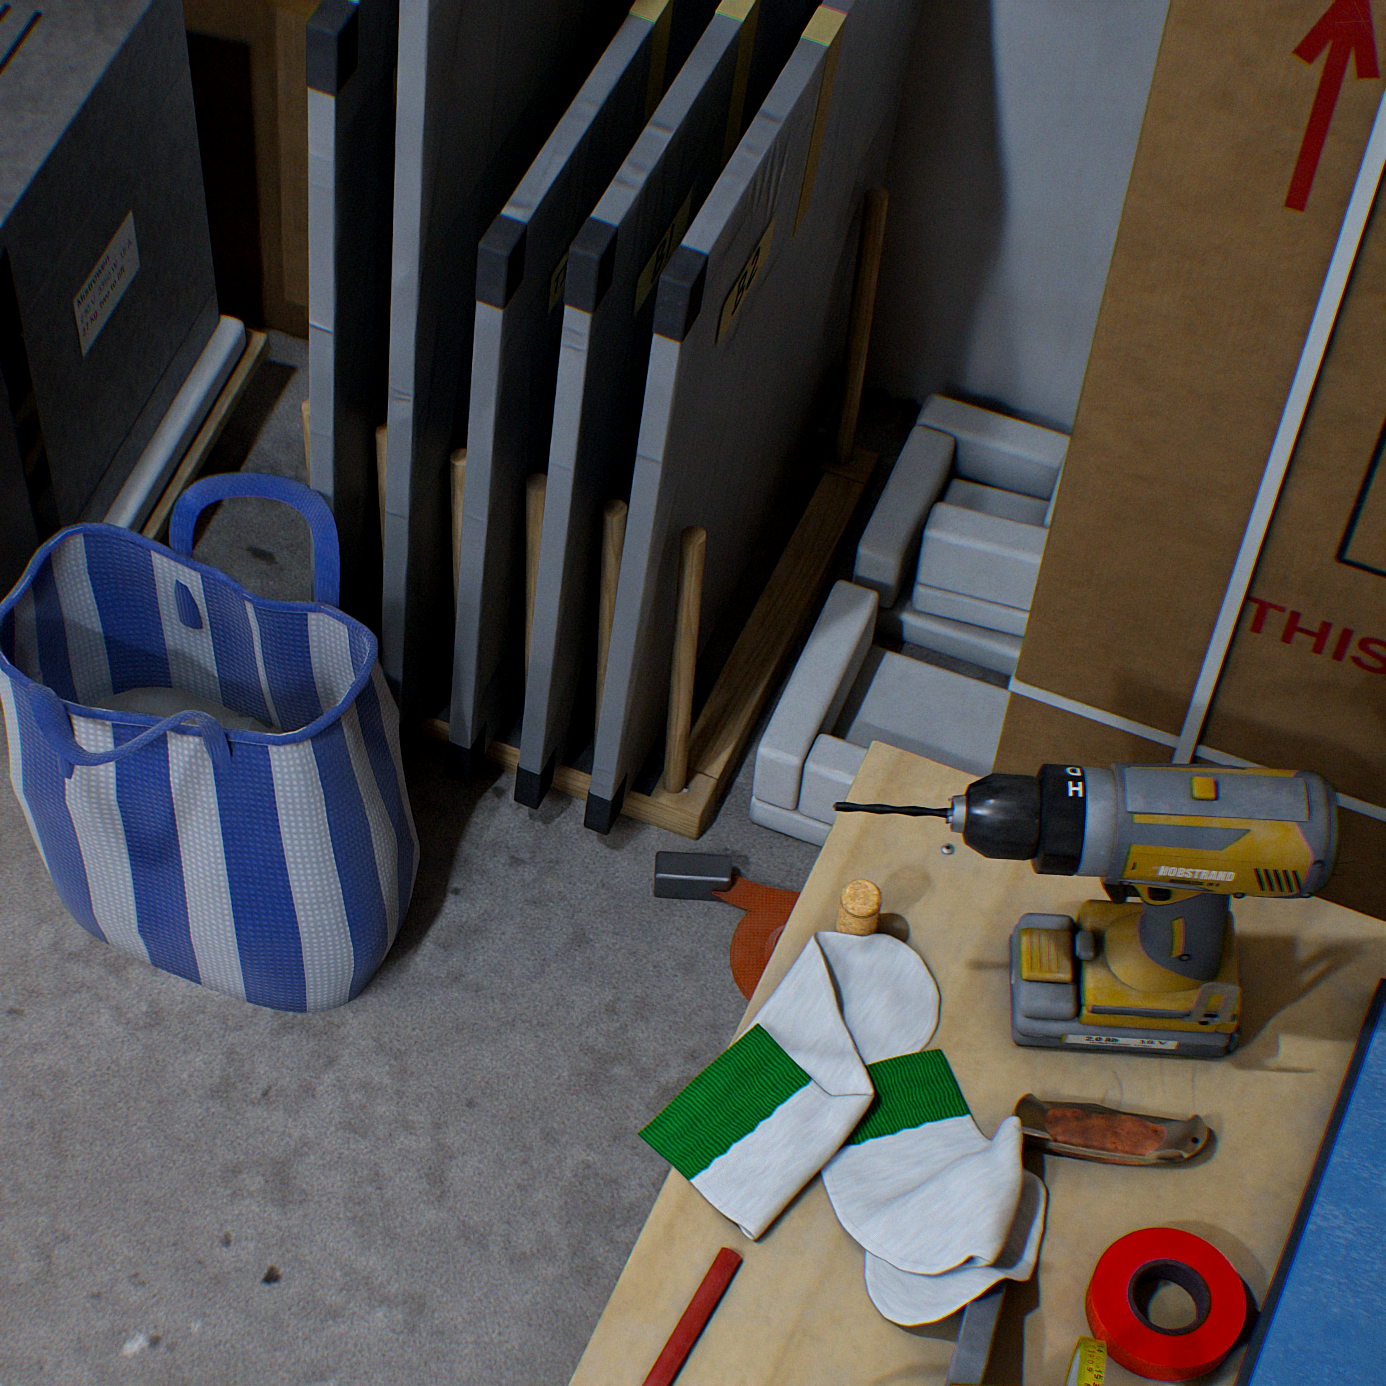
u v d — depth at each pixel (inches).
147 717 89.52
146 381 104.45
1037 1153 63.07
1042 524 108.31
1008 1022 64.95
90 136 93.10
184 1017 100.63
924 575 106.08
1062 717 85.82
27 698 91.68
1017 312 107.82
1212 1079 64.00
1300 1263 60.72
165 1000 101.03
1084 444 76.44
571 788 105.15
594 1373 60.39
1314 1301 60.21
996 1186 61.20
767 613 107.91
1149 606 80.30
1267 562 76.85
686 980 101.05
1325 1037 64.54
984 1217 60.84
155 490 106.23
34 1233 96.03
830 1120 63.11
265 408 116.65
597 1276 94.74
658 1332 60.88
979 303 108.32
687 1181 62.88
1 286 88.22
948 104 101.38
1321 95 64.28
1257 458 74.03
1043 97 99.25
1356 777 82.05
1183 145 67.18
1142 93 97.22
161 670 101.43
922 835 67.85
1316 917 66.34
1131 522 77.98
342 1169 97.16
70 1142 97.94
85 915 101.17
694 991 100.79
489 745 105.30
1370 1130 62.46
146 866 96.25
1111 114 98.52
